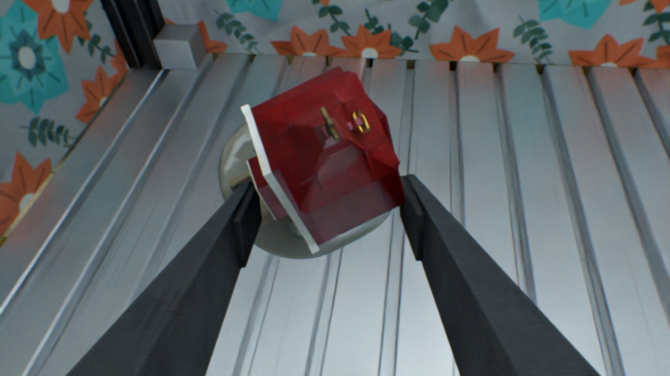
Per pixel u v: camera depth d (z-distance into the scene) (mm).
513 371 62
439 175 395
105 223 381
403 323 309
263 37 520
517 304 76
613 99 447
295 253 176
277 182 111
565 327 300
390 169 102
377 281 331
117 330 74
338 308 319
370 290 326
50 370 301
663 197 365
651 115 444
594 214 358
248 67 541
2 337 319
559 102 449
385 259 342
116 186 408
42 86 408
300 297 326
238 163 176
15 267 357
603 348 302
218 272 107
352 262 342
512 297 78
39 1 397
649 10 436
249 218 136
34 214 392
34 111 401
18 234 379
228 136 444
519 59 492
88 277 356
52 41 415
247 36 522
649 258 344
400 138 430
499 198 374
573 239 345
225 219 120
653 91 452
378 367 290
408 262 340
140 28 489
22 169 393
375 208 136
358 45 509
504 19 463
